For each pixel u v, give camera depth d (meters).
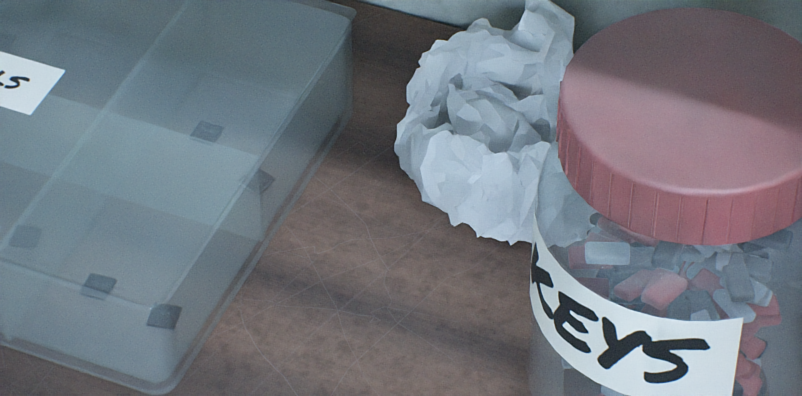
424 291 0.631
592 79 0.536
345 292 0.631
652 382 0.548
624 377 0.550
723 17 0.552
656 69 0.538
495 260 0.639
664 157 0.516
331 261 0.639
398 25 0.713
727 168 0.514
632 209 0.518
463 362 0.612
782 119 0.525
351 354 0.614
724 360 0.541
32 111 0.625
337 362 0.612
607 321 0.540
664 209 0.514
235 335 0.620
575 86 0.534
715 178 0.511
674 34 0.547
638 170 0.513
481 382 0.607
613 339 0.543
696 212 0.513
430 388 0.606
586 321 0.546
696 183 0.510
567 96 0.531
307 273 0.636
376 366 0.611
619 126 0.524
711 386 0.547
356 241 0.645
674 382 0.546
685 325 0.532
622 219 0.523
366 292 0.631
